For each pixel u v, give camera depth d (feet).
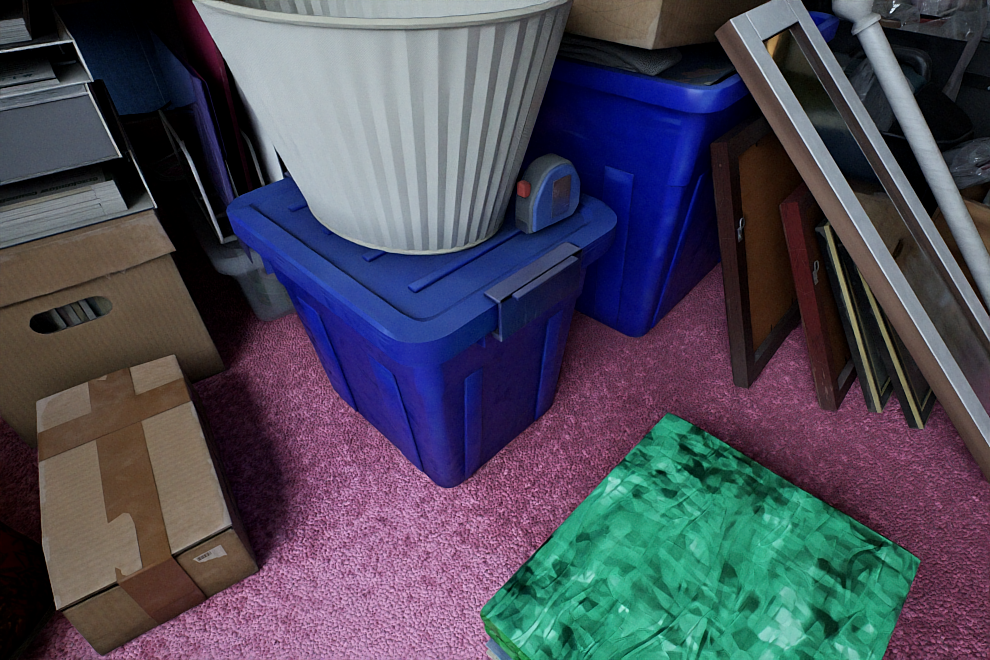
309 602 1.974
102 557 1.759
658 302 2.809
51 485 1.962
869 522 2.154
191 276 3.478
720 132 2.231
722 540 1.745
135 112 4.552
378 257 1.804
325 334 2.194
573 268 1.790
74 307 2.351
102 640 1.806
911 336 2.024
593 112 2.285
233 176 2.891
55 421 2.182
